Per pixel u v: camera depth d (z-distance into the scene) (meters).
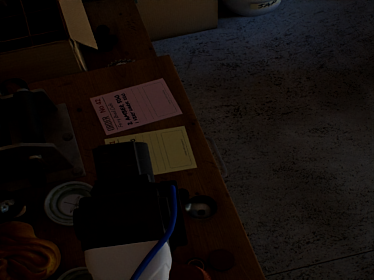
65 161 0.862
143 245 0.402
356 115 1.915
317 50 2.063
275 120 1.922
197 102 1.976
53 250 0.823
